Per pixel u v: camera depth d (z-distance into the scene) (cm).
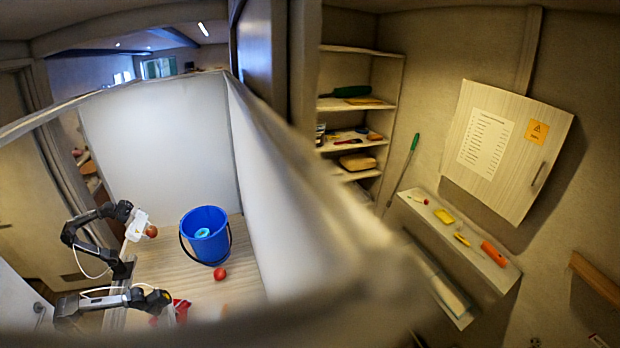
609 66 25.8
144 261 107.4
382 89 146.1
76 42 77.4
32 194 91.6
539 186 53.2
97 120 88.0
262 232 49.2
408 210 142.5
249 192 64.0
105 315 70.0
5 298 32.0
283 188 12.8
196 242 98.7
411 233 141.2
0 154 69.2
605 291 25.5
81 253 128.7
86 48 232.0
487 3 59.5
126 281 89.6
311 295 5.5
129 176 109.5
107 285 152.9
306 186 10.3
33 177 88.9
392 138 148.9
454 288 99.5
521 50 55.6
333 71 144.8
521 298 63.2
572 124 41.7
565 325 39.9
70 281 131.0
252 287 101.5
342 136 154.3
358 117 171.1
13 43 50.5
